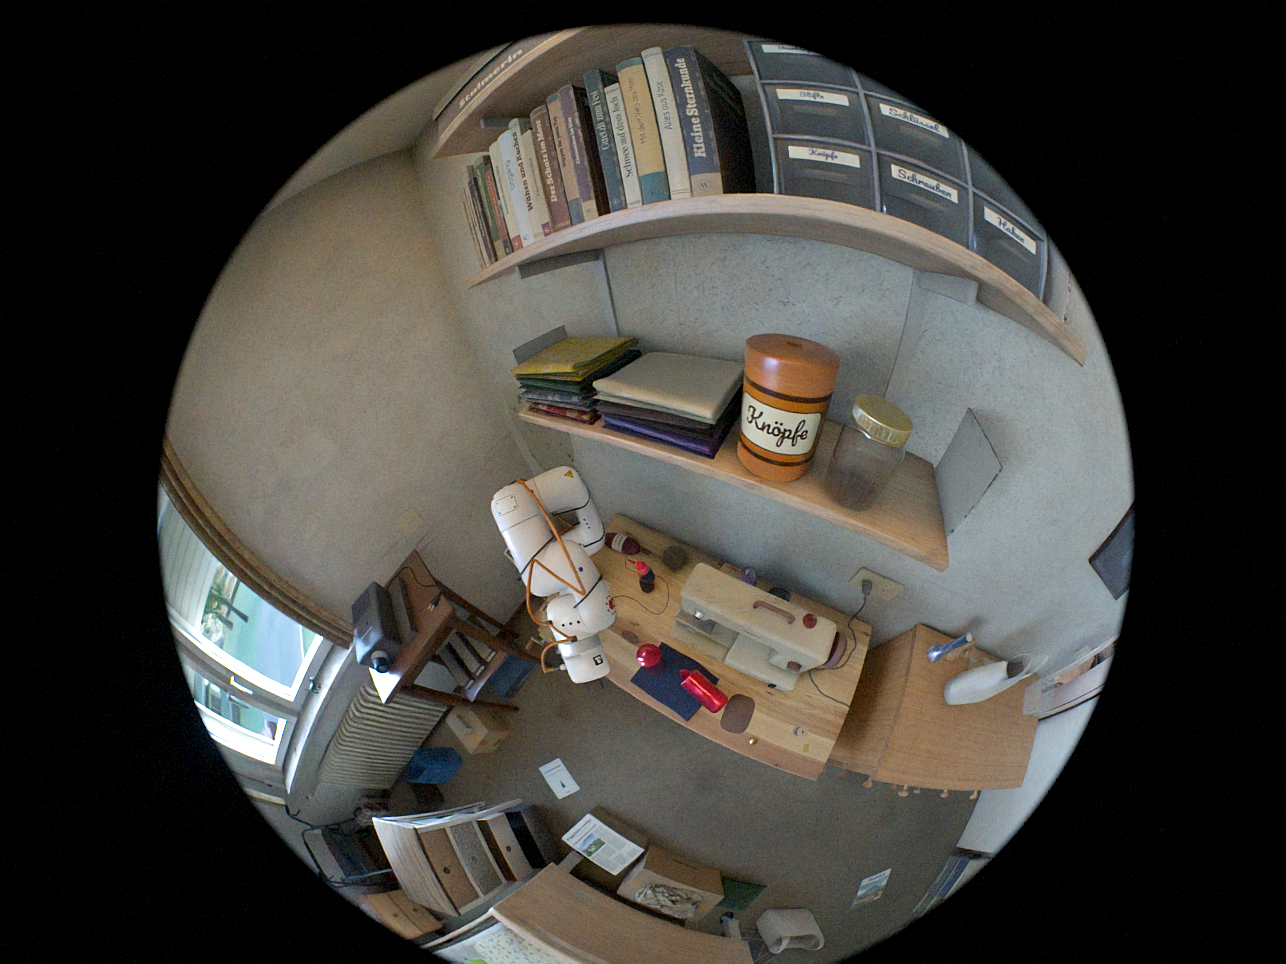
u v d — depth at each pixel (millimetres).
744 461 336
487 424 1043
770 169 144
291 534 406
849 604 689
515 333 657
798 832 606
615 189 148
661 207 138
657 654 609
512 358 753
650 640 754
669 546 875
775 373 222
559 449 1015
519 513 418
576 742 1114
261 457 251
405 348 609
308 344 288
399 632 616
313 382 362
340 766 382
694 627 692
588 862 622
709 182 117
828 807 656
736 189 133
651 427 382
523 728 1164
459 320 728
